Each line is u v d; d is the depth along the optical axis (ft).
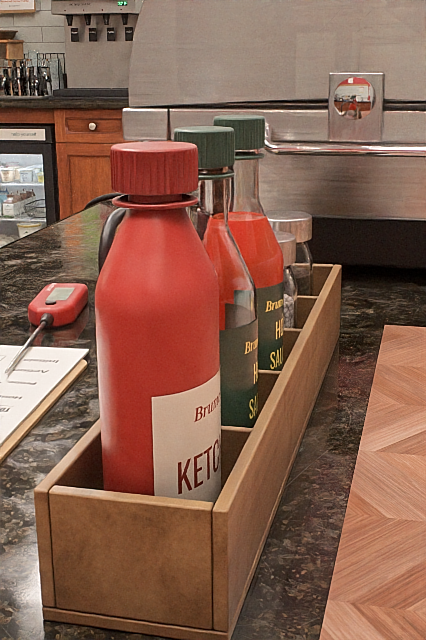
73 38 13.732
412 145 2.574
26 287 2.776
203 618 1.091
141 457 1.097
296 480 1.517
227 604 1.079
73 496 1.087
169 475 1.108
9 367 1.981
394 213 2.639
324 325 1.925
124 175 1.059
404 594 1.194
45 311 2.344
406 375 1.992
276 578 1.236
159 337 1.056
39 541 1.117
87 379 1.993
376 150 2.345
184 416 1.098
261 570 1.256
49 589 1.133
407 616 1.148
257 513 1.241
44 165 13.862
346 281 2.809
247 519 1.169
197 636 1.100
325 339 1.960
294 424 1.555
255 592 1.205
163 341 1.059
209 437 1.147
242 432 1.297
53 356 2.094
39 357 2.088
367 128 2.409
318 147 2.381
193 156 1.074
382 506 1.424
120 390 1.082
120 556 1.094
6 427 1.701
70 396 1.896
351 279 2.832
